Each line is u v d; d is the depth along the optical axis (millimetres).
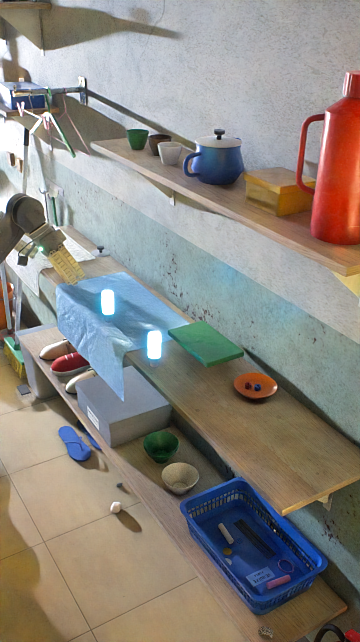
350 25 1144
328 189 1074
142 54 1795
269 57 1347
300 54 1267
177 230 1859
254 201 1273
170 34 1649
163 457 1965
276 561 1677
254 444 1395
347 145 1025
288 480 1296
